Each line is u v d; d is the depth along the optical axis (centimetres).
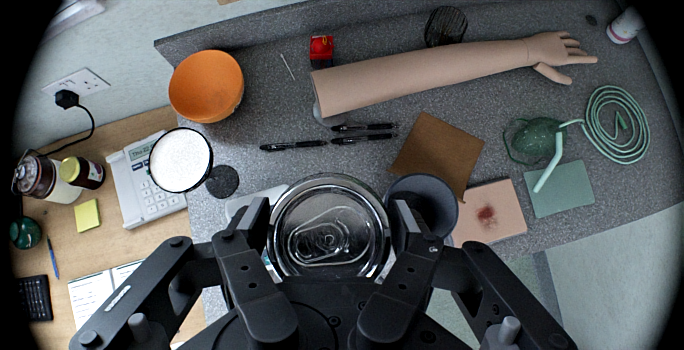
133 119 80.7
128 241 75.1
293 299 9.0
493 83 63.7
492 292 9.7
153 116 80.7
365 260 14.6
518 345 8.2
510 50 56.1
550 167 55.4
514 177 60.3
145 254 74.5
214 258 11.3
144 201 73.9
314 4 58.4
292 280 9.9
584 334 114.9
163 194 73.8
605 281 99.7
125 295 8.4
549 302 137.5
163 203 73.7
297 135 62.3
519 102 62.9
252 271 9.1
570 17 66.7
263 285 8.6
